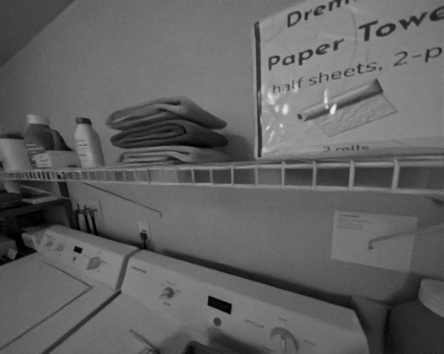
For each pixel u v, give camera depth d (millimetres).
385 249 357
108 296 508
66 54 692
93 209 824
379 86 171
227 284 408
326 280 425
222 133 465
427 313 258
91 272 590
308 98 203
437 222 314
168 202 614
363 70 174
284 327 323
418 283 346
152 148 283
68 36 662
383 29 162
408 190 109
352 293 405
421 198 317
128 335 389
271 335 317
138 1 492
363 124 184
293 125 218
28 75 865
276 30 206
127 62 559
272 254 476
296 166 136
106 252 593
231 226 516
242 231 503
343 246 391
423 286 264
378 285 378
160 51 495
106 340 380
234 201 493
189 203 571
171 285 449
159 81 519
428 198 312
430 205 313
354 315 316
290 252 451
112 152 696
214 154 312
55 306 476
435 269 329
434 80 154
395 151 177
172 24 461
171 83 502
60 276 606
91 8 578
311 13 186
